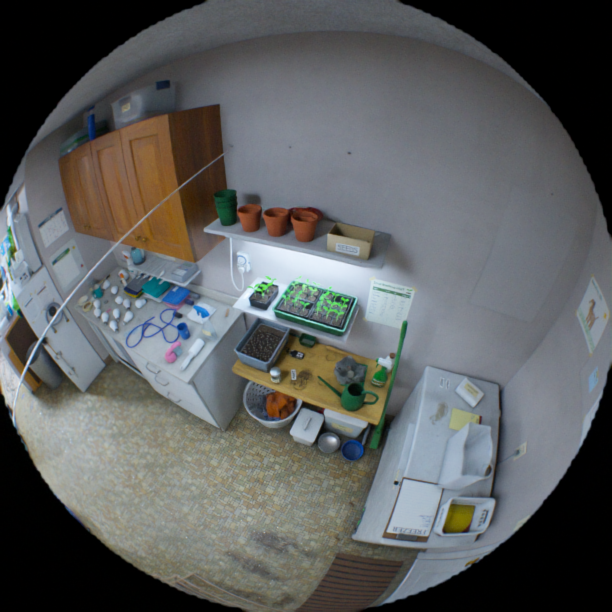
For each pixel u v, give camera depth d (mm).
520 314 1024
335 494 1617
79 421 1816
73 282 1776
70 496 1114
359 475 1723
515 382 1210
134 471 1600
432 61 563
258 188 1202
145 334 1611
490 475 900
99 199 1228
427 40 482
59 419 1753
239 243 1471
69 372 1865
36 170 999
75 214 1475
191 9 206
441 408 1256
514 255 887
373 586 949
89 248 1872
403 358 1535
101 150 982
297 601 861
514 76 356
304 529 1410
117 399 2086
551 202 662
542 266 837
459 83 579
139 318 1717
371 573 1068
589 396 447
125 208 1184
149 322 1692
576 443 385
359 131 870
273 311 1374
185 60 823
